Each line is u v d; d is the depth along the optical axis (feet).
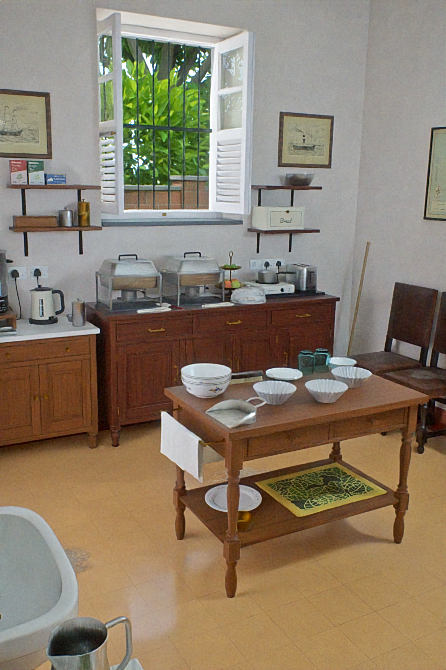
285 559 9.818
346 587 9.163
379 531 10.664
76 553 9.873
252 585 9.168
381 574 9.485
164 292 15.426
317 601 8.843
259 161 15.901
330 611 8.641
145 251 14.976
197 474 8.546
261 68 15.398
